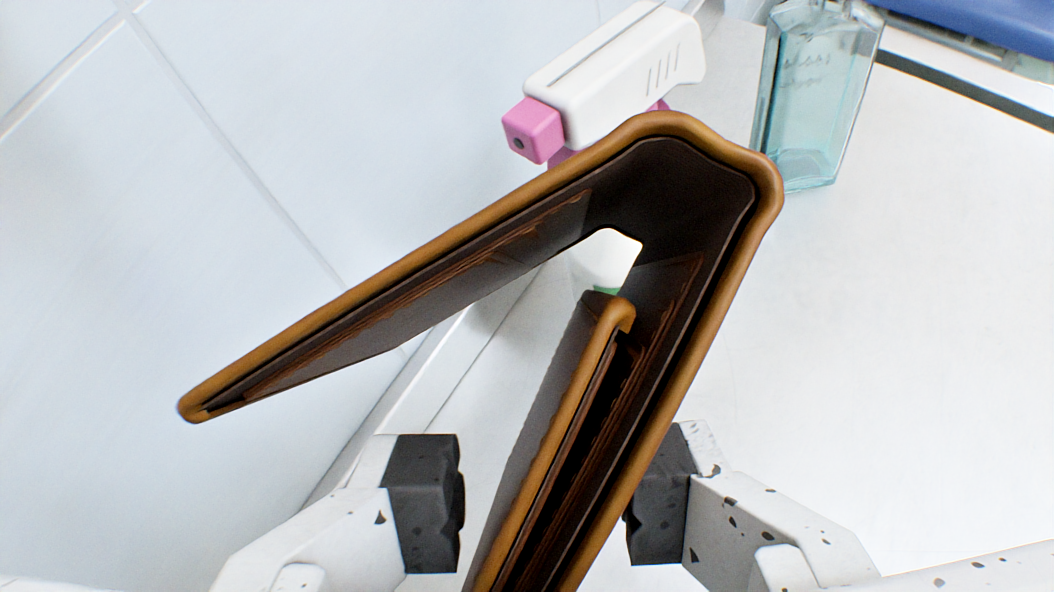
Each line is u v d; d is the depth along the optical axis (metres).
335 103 0.226
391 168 0.272
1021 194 0.387
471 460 0.368
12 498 0.161
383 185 0.272
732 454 0.340
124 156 0.159
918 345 0.349
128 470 0.205
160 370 0.204
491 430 0.375
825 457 0.328
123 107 0.152
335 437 0.323
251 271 0.226
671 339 0.076
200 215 0.194
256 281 0.230
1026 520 0.281
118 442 0.196
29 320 0.150
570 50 0.194
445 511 0.083
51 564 0.182
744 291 0.392
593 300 0.098
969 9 0.515
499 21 0.289
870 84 0.468
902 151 0.426
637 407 0.076
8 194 0.131
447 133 0.295
